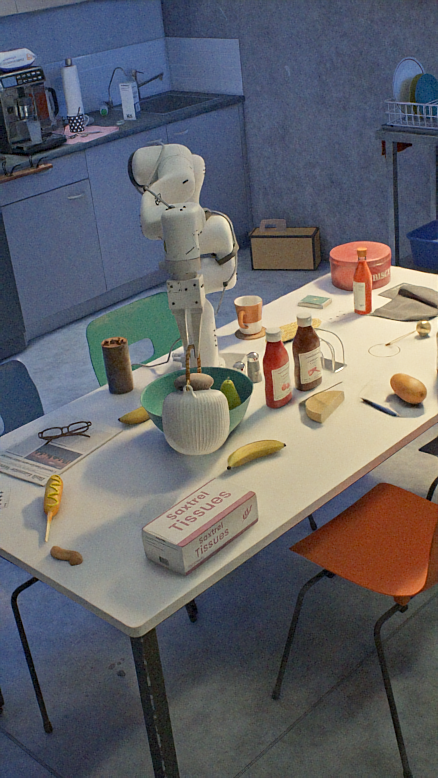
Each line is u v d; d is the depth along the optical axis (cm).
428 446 287.2
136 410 254.9
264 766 244.9
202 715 262.1
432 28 464.3
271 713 260.4
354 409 251.4
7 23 511.5
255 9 533.0
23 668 285.1
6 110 472.6
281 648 282.2
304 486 221.5
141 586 194.8
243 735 254.5
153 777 245.2
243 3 537.1
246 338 296.3
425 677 266.7
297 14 515.1
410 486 350.3
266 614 296.1
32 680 258.1
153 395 249.9
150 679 196.5
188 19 569.6
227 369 253.2
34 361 479.5
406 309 304.4
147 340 489.2
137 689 273.1
